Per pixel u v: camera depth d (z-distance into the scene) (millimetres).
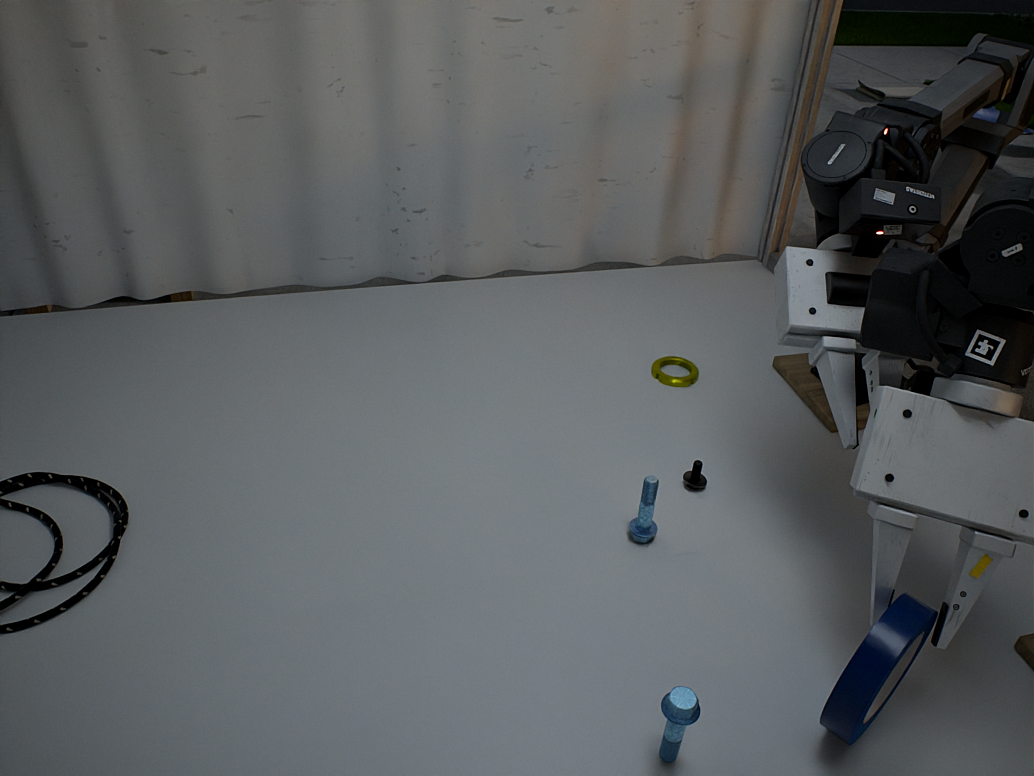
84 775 563
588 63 1076
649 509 754
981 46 863
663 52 1093
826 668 663
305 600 704
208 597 701
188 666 643
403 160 1095
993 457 563
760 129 1198
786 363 1021
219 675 637
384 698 627
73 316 1082
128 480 820
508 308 1140
